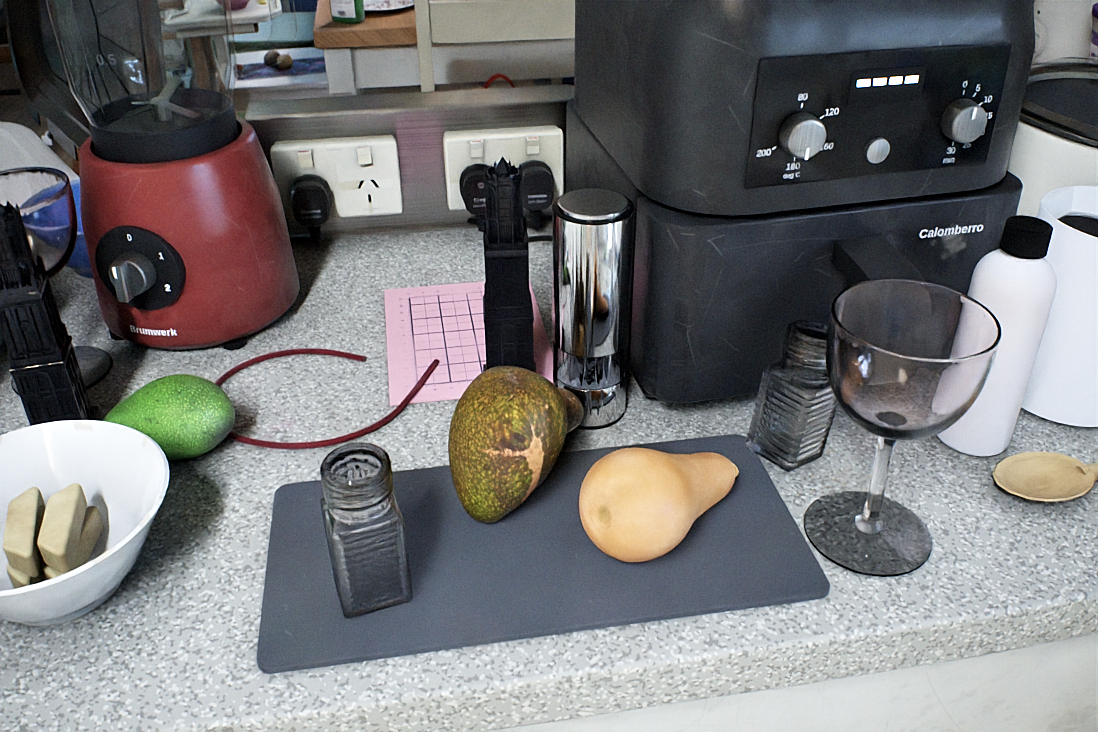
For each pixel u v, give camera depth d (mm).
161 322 759
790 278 647
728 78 568
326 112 909
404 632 534
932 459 667
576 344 659
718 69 566
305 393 737
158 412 634
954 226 657
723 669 533
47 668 516
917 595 562
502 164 637
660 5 585
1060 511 621
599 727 574
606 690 526
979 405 646
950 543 598
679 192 616
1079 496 633
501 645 532
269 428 700
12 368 635
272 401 728
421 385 735
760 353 675
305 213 902
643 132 625
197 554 592
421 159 947
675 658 525
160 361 776
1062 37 1438
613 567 574
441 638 530
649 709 573
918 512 622
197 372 762
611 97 682
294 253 938
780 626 543
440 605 550
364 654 521
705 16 561
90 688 506
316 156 903
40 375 644
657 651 528
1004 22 590
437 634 532
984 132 622
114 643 533
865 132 601
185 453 648
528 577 568
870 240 639
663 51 584
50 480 599
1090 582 568
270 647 525
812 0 558
